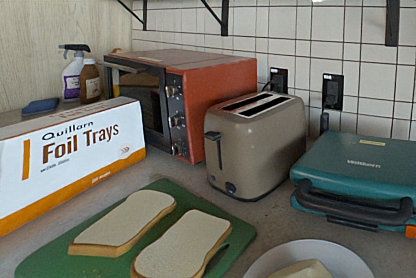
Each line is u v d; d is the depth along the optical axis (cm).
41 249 32.4
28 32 82.8
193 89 55.4
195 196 43.9
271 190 49.7
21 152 35.9
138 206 37.5
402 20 71.2
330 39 78.7
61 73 87.7
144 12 113.1
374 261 33.1
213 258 31.8
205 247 31.5
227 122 46.3
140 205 37.8
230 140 45.3
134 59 62.4
